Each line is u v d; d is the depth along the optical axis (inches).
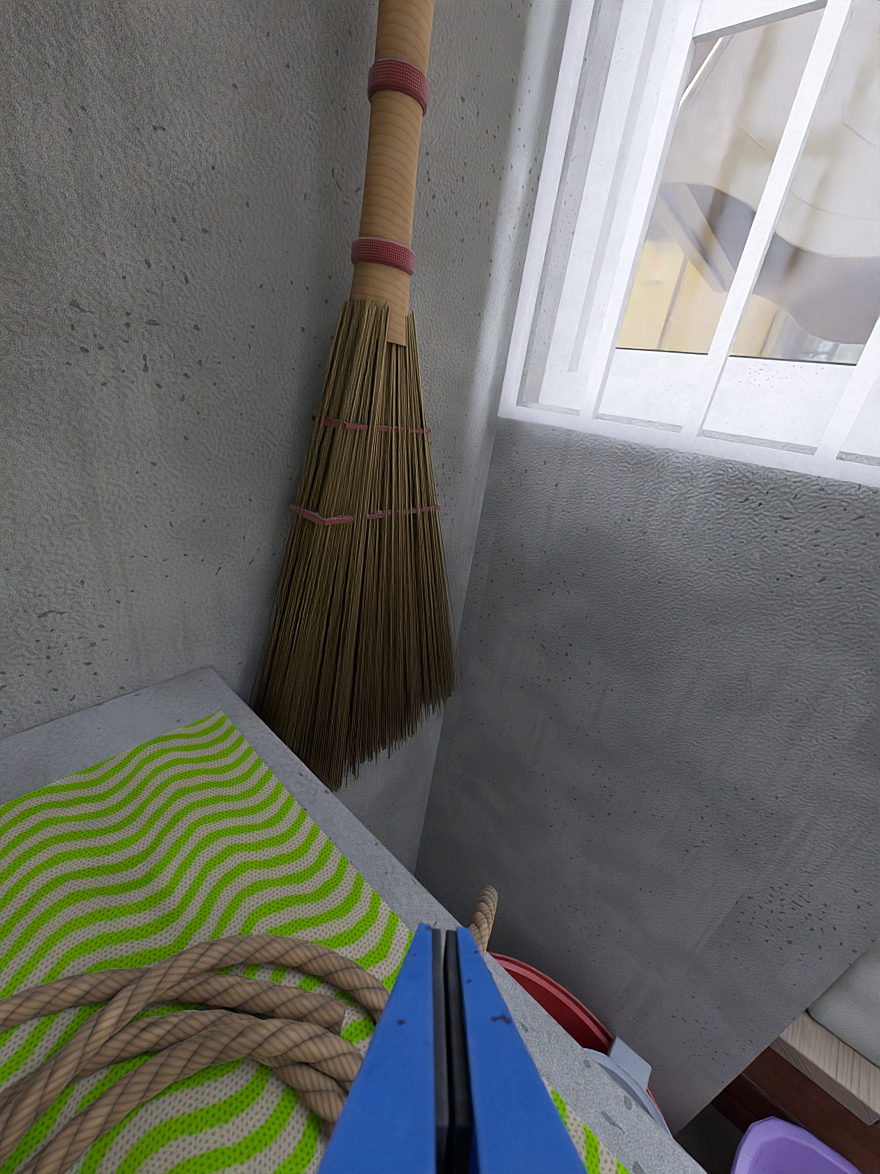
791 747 16.94
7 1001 6.29
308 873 8.93
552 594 22.29
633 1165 5.96
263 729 12.32
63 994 6.47
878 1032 21.03
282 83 10.33
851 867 16.53
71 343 9.30
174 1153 5.53
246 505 13.68
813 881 17.50
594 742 22.70
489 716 27.18
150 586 12.41
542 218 16.96
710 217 35.35
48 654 11.12
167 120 9.10
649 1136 6.23
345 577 14.36
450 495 21.37
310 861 9.15
